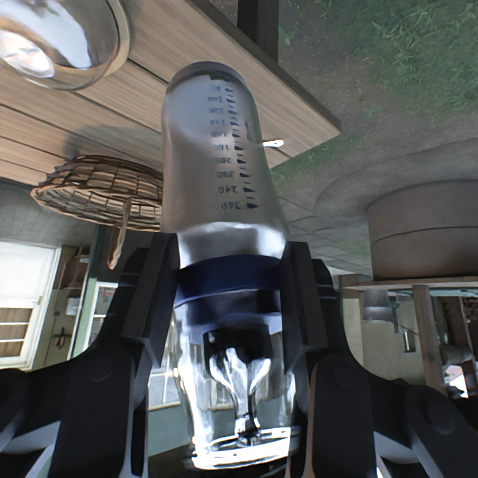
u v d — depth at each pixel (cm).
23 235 462.1
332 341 7.2
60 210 74.6
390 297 723.9
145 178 68.6
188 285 9.8
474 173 208.6
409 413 5.8
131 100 48.8
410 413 5.8
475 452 5.5
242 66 41.0
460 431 5.7
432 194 220.5
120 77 44.1
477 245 201.9
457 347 229.2
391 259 233.1
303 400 7.0
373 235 260.8
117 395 5.6
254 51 40.2
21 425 5.5
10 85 47.4
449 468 5.3
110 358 5.9
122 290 7.8
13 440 5.5
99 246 308.5
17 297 507.5
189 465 326.7
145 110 51.0
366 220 315.7
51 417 5.7
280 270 10.1
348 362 6.4
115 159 67.4
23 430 5.5
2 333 491.2
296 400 7.5
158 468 304.3
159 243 8.6
